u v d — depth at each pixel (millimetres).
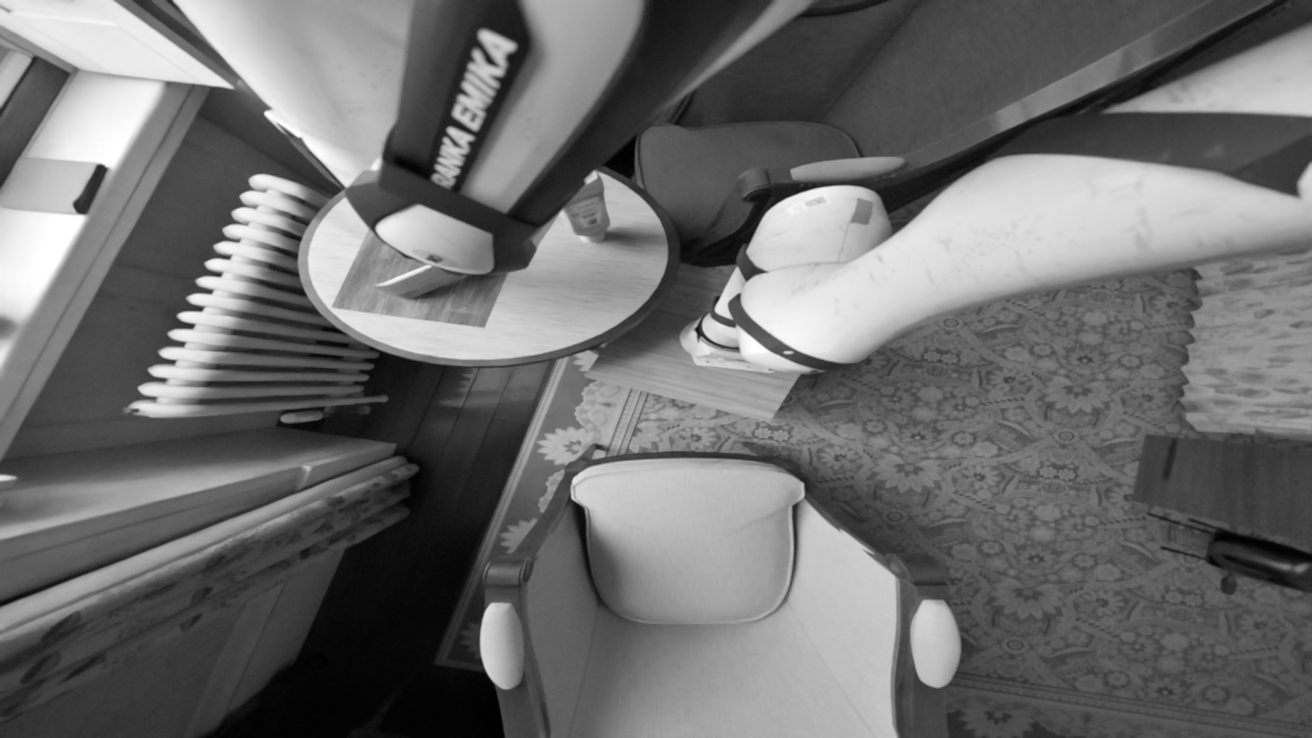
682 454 761
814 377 1075
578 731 429
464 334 498
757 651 567
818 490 655
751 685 511
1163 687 968
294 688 895
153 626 510
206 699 784
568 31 71
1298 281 905
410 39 79
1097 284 1097
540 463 1055
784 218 245
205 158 730
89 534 498
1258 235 102
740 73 628
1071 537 1014
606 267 504
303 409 1087
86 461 662
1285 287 923
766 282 244
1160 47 333
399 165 122
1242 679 968
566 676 464
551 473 1052
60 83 544
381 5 123
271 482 741
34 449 649
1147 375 1064
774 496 629
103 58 504
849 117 705
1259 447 850
